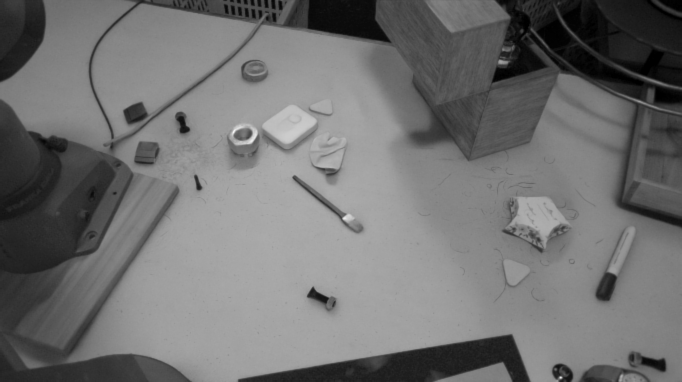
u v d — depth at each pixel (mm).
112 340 726
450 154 930
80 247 780
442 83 745
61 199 735
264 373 701
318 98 1009
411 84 1035
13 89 1011
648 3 921
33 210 707
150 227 819
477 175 903
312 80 1038
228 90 1019
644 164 889
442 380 694
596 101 1011
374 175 900
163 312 750
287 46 1098
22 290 750
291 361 711
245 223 840
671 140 925
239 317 747
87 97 1002
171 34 1115
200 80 1025
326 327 740
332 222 843
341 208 859
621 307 764
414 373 701
